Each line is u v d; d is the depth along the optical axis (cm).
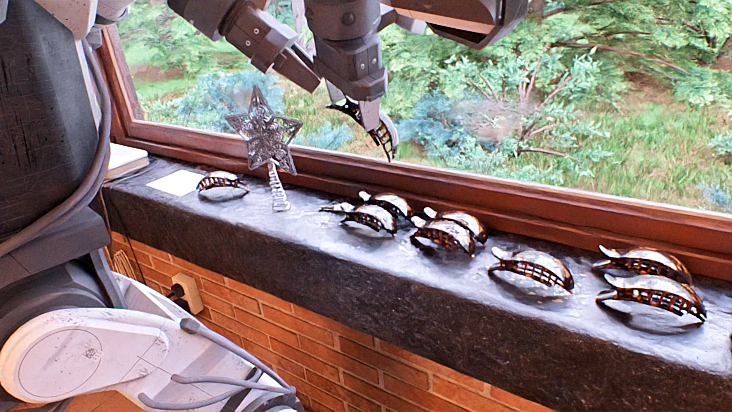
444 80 385.6
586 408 62.9
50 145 35.2
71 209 39.0
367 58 55.4
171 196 108.7
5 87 31.7
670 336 57.1
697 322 58.8
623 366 56.9
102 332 43.8
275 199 102.3
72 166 37.2
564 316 61.8
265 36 56.4
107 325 44.3
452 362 73.9
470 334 69.0
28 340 39.6
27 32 31.3
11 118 32.7
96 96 144.9
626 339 57.3
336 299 84.1
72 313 42.5
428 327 73.6
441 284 70.2
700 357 53.9
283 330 124.1
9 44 30.9
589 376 60.4
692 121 358.5
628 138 341.3
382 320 79.4
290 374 133.0
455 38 29.6
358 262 77.4
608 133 347.4
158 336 48.2
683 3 421.9
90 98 40.5
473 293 67.7
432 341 74.4
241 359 62.0
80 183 38.9
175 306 63.3
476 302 66.2
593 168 291.7
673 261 63.6
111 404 151.1
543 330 61.6
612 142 337.6
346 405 122.9
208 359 56.3
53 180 36.5
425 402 102.9
